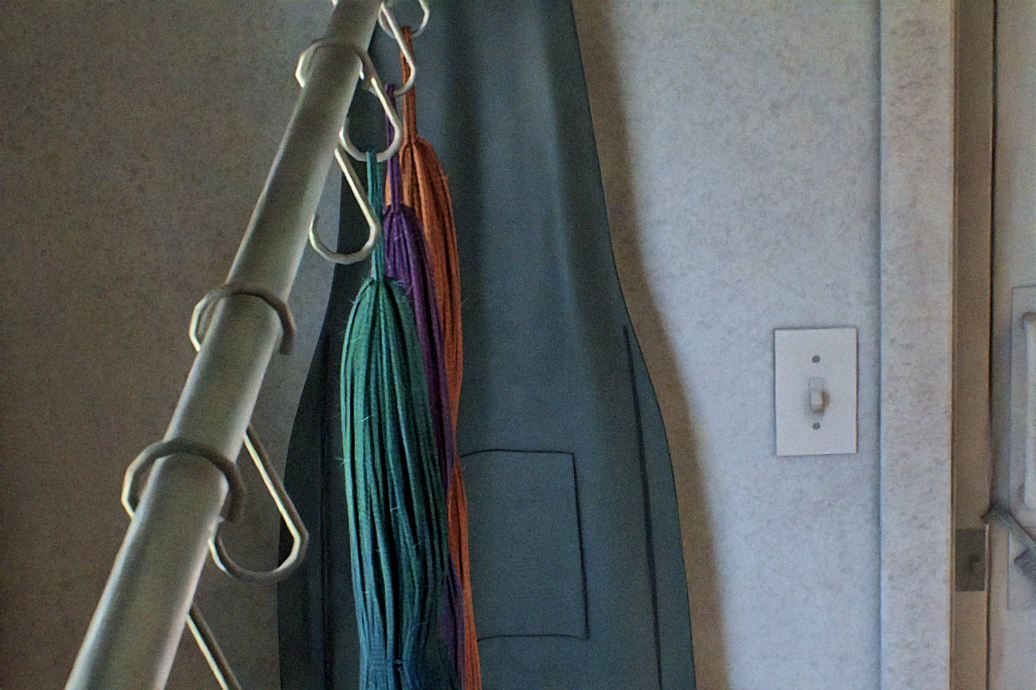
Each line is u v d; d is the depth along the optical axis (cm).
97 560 256.0
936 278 245.5
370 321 133.2
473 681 168.3
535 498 246.4
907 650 255.6
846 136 242.9
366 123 237.4
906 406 248.6
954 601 265.1
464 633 155.7
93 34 241.3
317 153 100.4
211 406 75.0
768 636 257.2
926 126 241.2
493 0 233.5
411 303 145.5
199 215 246.0
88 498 254.2
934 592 254.4
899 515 251.7
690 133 243.0
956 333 257.1
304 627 251.8
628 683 250.2
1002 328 257.0
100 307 248.7
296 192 94.9
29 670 259.4
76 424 252.1
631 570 247.4
